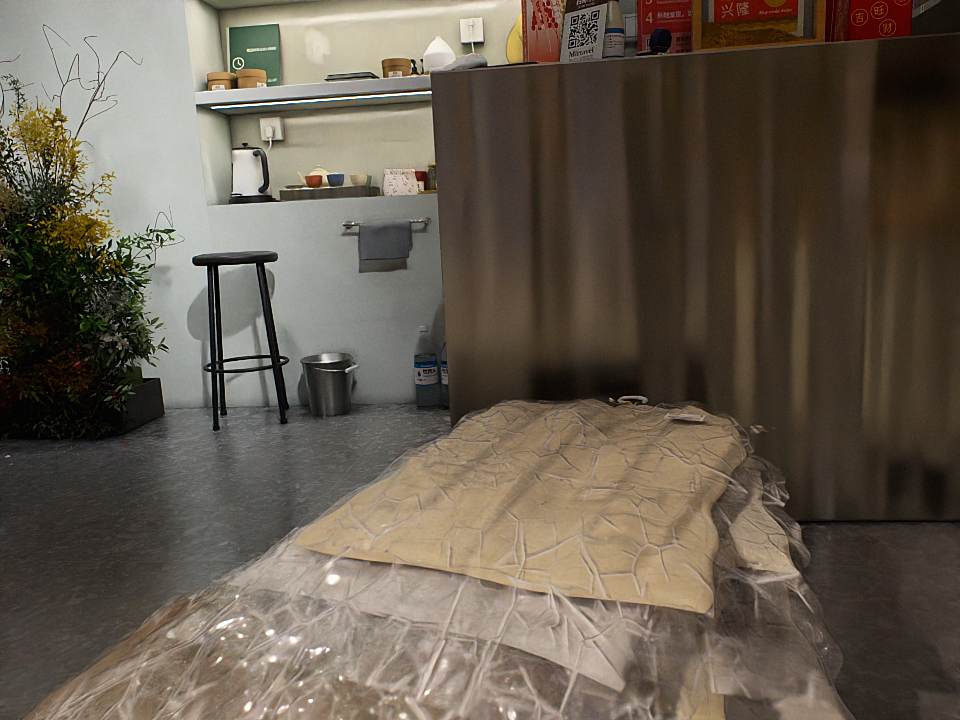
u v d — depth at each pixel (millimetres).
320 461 2205
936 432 1540
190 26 2760
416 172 2912
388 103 2957
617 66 1483
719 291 1539
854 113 1449
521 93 1513
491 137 1535
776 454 1586
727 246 1521
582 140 1516
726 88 1467
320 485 1994
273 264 2857
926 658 1102
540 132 1522
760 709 784
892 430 1549
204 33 2865
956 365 1511
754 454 1591
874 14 1469
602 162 1519
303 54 2968
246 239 2852
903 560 1411
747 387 1567
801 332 1535
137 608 1369
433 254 2780
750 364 1558
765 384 1562
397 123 2975
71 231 2519
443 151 1551
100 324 2567
